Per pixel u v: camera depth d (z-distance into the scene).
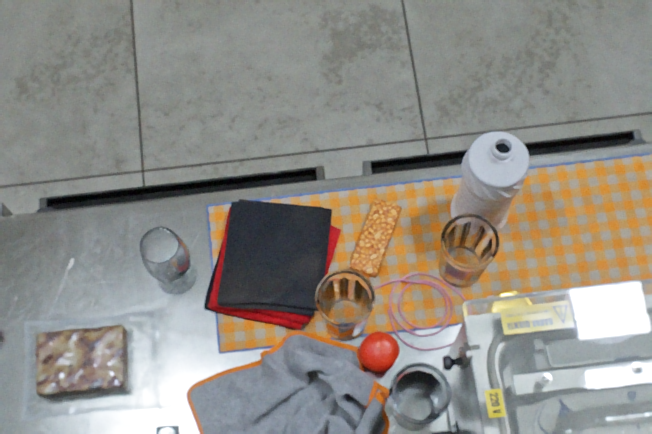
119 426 1.400
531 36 2.405
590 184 1.519
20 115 2.339
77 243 1.492
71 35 2.411
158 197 1.604
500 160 1.271
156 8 2.436
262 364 1.421
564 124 2.325
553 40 2.401
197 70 2.378
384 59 2.386
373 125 2.327
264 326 1.446
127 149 2.309
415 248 1.485
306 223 1.475
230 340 1.439
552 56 2.386
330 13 2.430
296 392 1.406
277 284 1.443
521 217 1.501
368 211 1.506
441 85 2.361
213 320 1.451
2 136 2.321
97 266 1.480
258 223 1.475
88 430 1.398
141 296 1.464
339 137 2.317
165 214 1.507
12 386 1.420
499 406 1.071
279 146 2.310
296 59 2.387
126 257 1.484
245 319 1.448
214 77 2.372
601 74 2.368
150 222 1.503
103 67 2.382
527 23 2.417
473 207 1.383
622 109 2.337
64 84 2.367
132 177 2.285
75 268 1.479
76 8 2.437
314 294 1.439
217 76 2.372
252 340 1.439
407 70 2.376
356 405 1.392
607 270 1.472
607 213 1.503
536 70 2.373
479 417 1.115
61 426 1.400
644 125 2.322
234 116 2.336
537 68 2.375
